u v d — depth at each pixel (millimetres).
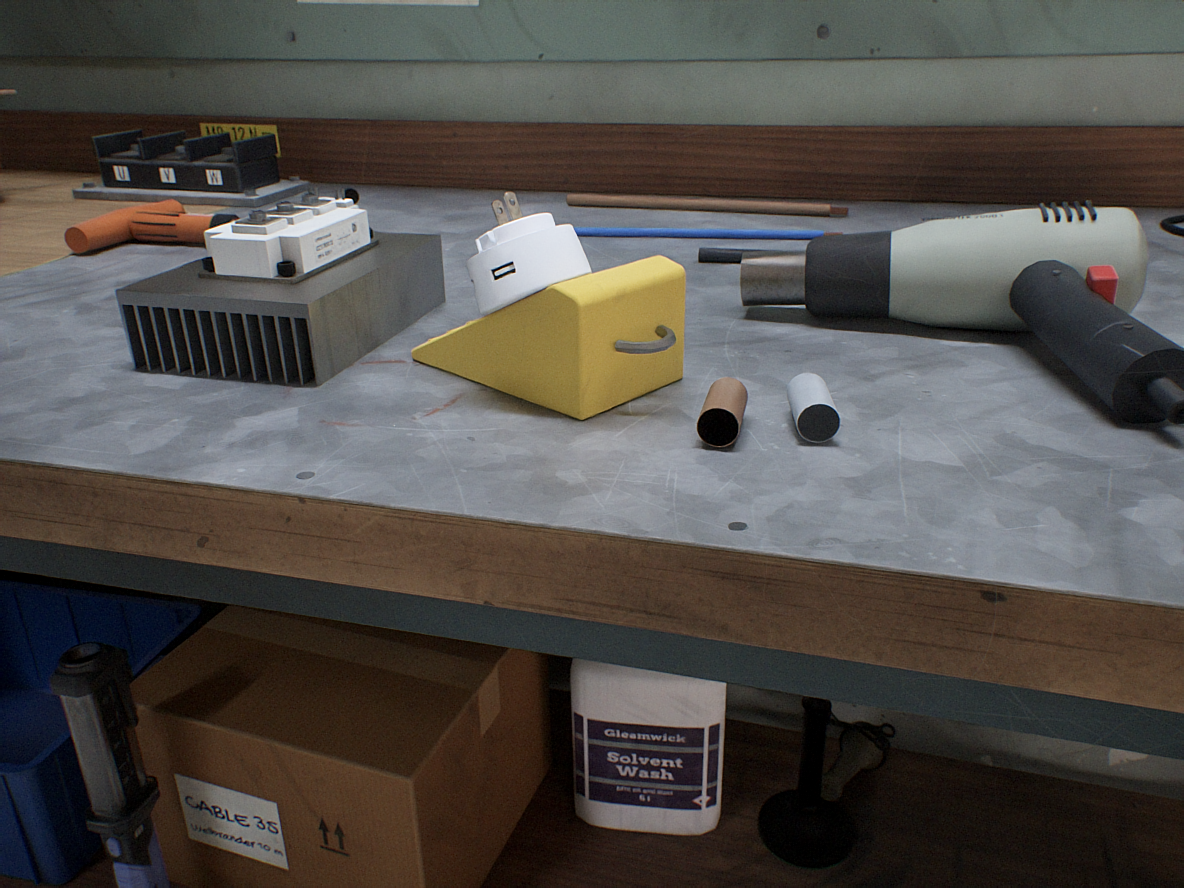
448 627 480
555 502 400
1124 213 548
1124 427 459
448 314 647
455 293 694
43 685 1356
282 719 937
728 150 994
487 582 405
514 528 390
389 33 1052
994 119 945
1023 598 342
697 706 1026
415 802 873
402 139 1085
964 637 355
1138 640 337
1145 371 449
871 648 367
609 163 1033
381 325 589
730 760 1212
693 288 695
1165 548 360
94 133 1191
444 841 942
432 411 492
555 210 966
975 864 1066
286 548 428
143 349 561
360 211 609
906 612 357
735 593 374
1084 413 475
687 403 496
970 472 419
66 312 663
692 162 1009
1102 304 494
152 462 442
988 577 343
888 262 579
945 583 348
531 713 1118
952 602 350
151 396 518
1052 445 442
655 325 497
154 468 437
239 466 437
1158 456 430
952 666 361
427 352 551
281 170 1142
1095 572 345
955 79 940
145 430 476
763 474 420
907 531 374
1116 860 1071
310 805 925
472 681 982
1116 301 546
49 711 1321
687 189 1021
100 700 864
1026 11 886
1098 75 908
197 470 434
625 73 1021
